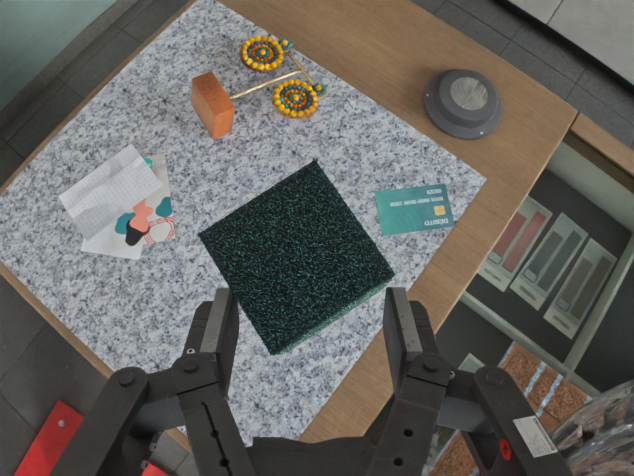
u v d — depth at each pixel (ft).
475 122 1.834
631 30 4.670
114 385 0.436
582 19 4.995
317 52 1.982
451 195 1.806
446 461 1.533
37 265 1.690
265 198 0.543
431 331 0.532
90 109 1.877
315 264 0.521
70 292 1.666
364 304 1.682
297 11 2.044
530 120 1.919
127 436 0.459
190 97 1.899
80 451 0.371
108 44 5.525
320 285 0.517
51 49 5.088
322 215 0.534
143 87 1.910
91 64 5.440
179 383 0.442
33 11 4.554
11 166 5.048
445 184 1.818
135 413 0.421
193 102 1.811
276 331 0.508
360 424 1.574
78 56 5.472
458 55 1.999
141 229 1.734
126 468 0.406
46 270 1.686
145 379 0.444
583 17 4.965
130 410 0.412
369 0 2.072
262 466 0.371
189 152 1.830
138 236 1.727
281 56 1.873
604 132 1.916
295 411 1.575
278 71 1.942
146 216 1.749
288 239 0.530
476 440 0.459
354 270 0.519
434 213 1.779
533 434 0.389
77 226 1.734
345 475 0.365
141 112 1.876
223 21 2.011
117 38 5.552
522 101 1.944
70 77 5.387
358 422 1.576
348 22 2.032
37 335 4.540
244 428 1.555
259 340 1.638
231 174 1.808
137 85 1.912
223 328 0.515
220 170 1.812
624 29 4.721
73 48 5.346
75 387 4.412
